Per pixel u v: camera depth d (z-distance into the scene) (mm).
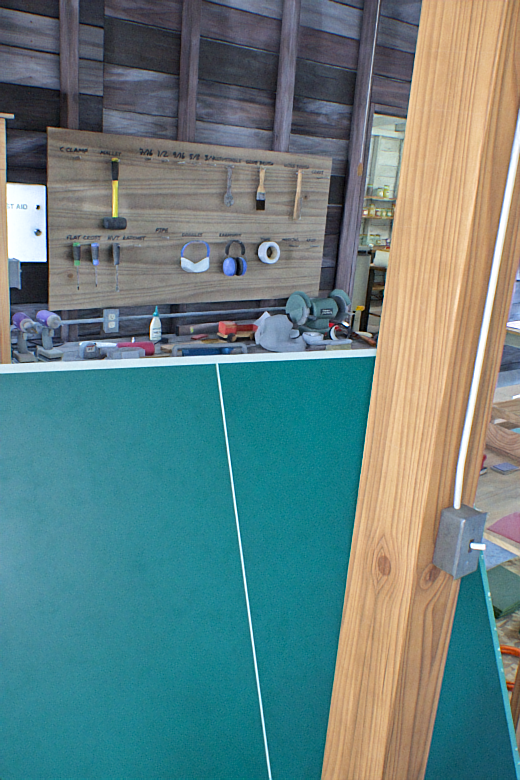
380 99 4155
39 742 1481
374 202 10559
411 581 1134
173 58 3401
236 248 3800
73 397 1645
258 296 3985
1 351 2727
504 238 1026
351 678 1277
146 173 3359
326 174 4040
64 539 1578
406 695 1225
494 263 1018
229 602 1712
